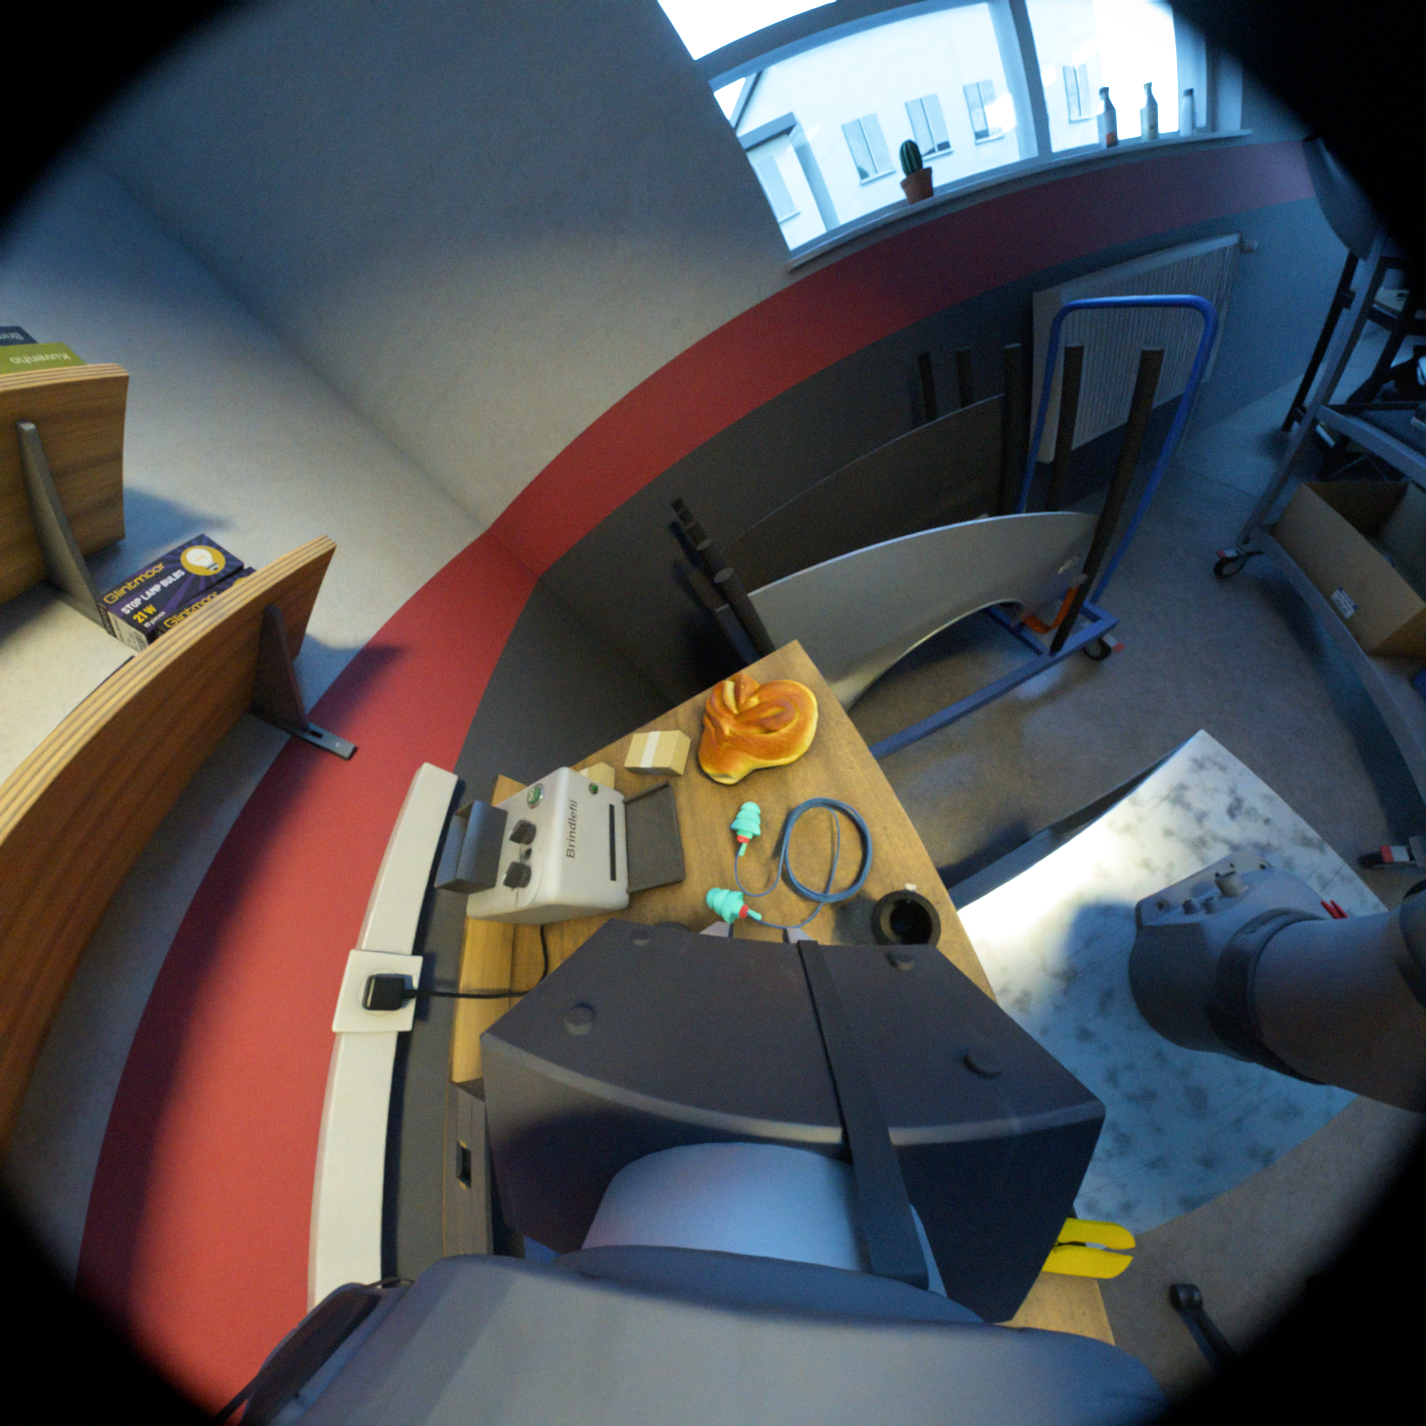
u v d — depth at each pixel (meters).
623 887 0.335
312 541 0.209
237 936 0.155
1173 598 0.572
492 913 0.296
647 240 0.401
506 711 0.653
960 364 0.458
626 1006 0.054
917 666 1.127
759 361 0.635
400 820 0.345
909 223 0.346
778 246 0.421
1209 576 0.489
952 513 0.644
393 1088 0.192
